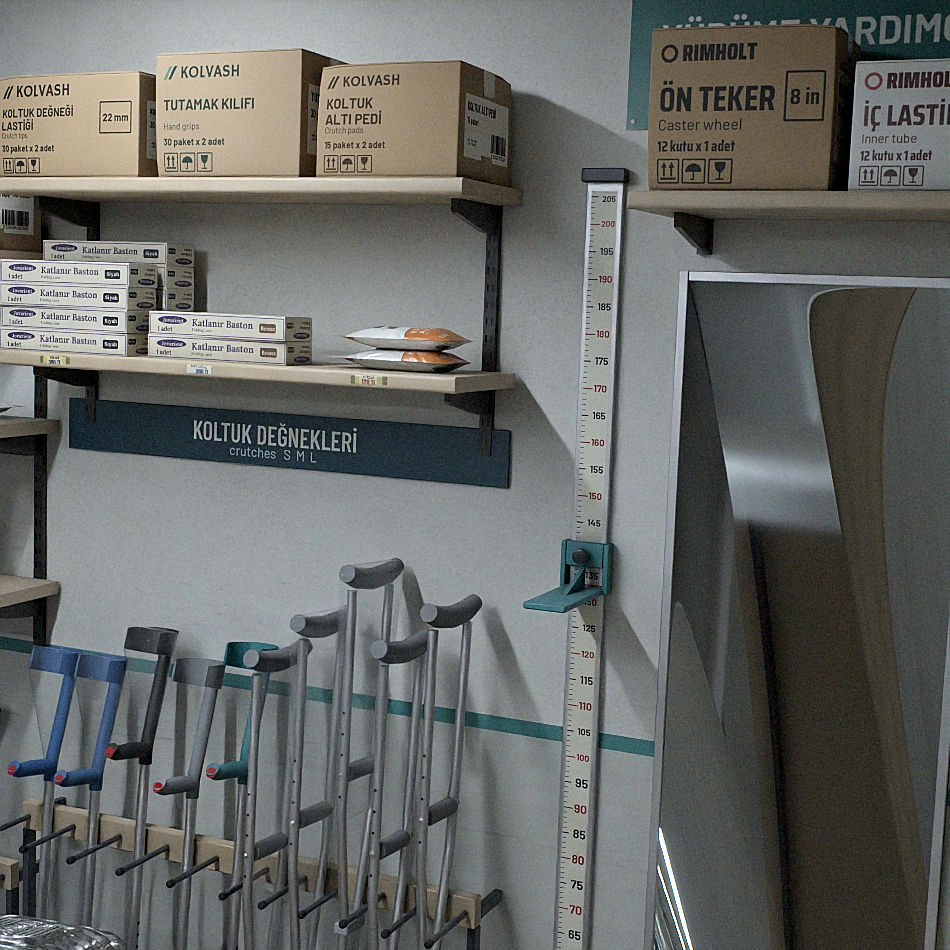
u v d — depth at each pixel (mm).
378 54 2895
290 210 3006
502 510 2869
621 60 2695
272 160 2701
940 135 2241
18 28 3249
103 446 3235
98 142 2854
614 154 2715
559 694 2852
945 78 2231
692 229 2554
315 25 2947
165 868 3278
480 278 2846
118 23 3140
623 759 2809
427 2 2843
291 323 2771
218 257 3086
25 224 3164
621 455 2759
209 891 3234
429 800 2723
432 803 2987
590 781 2824
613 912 2844
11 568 3387
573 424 2793
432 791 2985
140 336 2921
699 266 2668
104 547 3273
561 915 2872
